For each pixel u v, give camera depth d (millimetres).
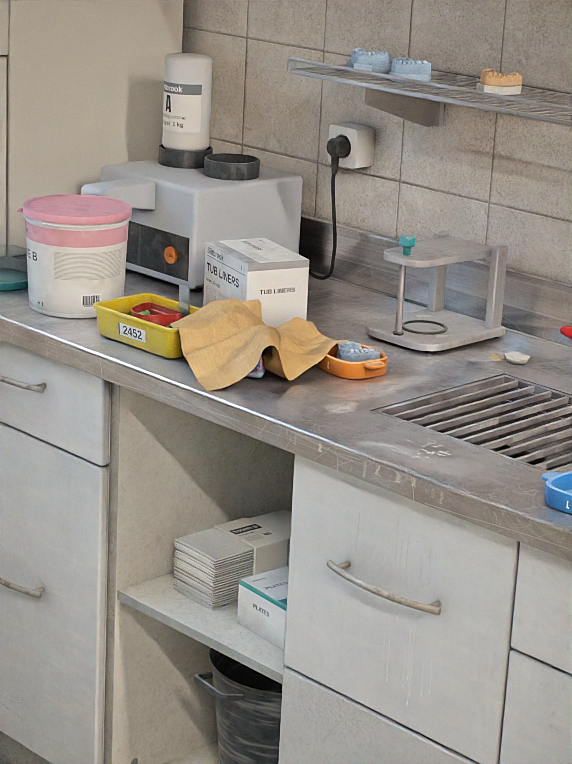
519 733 2295
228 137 3404
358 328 2945
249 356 2612
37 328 2853
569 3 2792
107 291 2925
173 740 3089
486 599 2295
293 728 2613
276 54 3273
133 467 2860
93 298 2913
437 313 2990
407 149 3086
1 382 2992
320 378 2672
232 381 2598
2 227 3207
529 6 2848
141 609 2864
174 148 3214
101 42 3257
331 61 3177
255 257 2867
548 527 2165
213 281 2944
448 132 3014
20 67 3145
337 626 2506
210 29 3387
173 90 3185
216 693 2833
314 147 3245
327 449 2420
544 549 2178
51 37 3176
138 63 3330
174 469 2926
